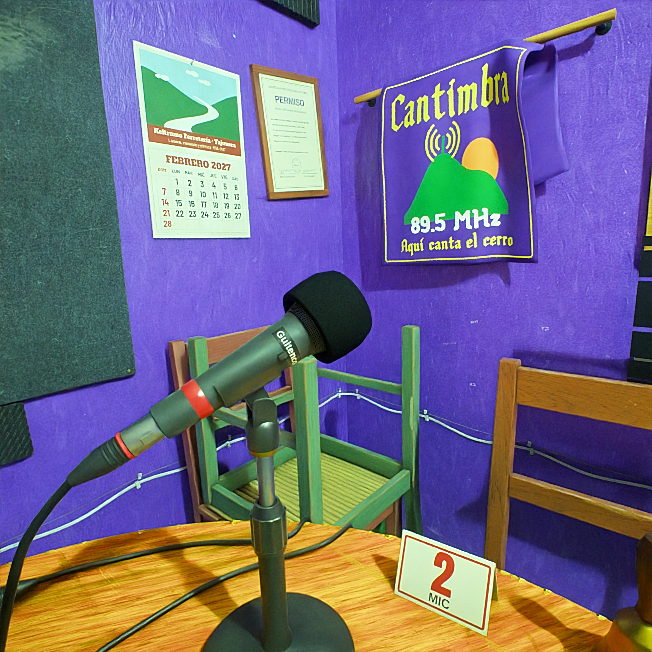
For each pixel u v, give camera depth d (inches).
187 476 46.52
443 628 14.94
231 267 48.27
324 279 12.08
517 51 38.79
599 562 44.81
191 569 18.21
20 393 33.43
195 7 42.17
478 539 54.36
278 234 53.01
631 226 38.55
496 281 47.74
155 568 18.34
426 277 53.69
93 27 34.81
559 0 39.58
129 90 38.29
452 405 53.97
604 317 41.11
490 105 42.82
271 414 12.07
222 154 45.70
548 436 46.45
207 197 44.77
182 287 44.00
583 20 36.70
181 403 10.77
